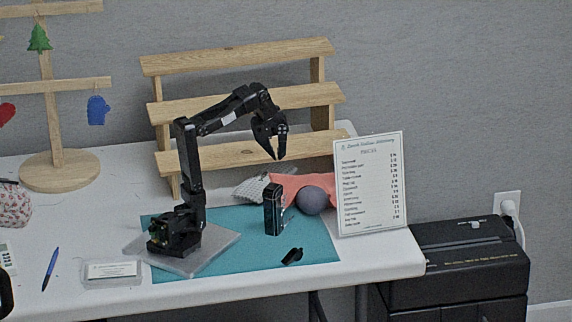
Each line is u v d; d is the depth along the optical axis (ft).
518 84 9.434
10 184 7.748
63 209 8.057
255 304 9.997
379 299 9.265
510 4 9.074
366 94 9.216
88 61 8.647
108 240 7.705
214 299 7.274
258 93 7.308
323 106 8.531
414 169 9.639
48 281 7.286
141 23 8.582
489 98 9.446
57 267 7.449
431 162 9.637
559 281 10.499
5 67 8.551
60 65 8.622
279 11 8.740
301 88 8.488
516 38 9.228
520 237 10.181
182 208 7.472
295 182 8.245
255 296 7.325
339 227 7.607
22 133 8.827
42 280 7.329
